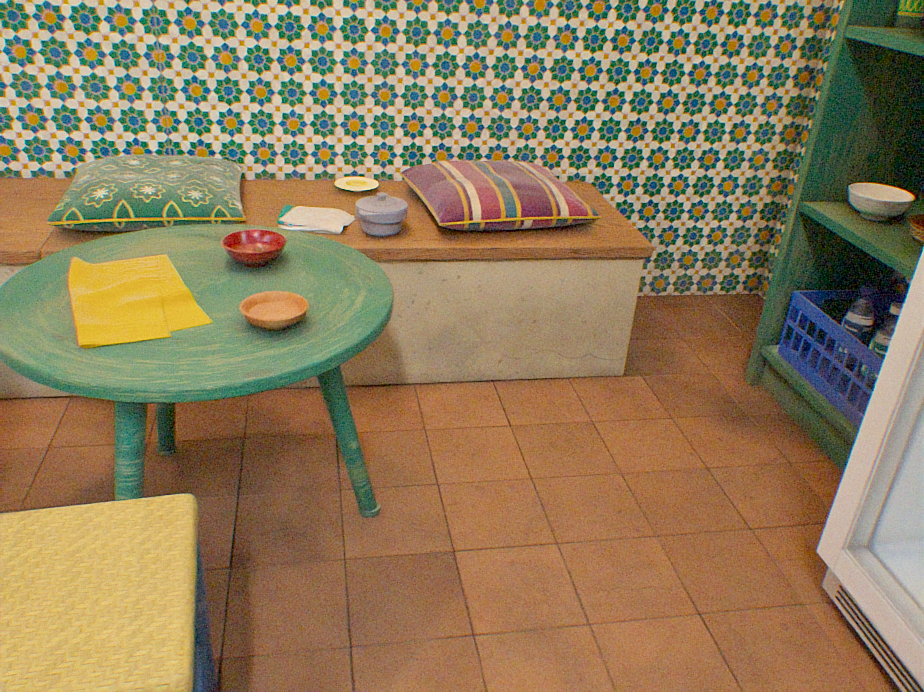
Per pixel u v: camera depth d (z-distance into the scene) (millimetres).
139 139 2104
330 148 2199
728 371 2184
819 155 1837
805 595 1464
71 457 1687
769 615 1415
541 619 1376
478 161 2127
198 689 1088
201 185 1835
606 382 2093
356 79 2124
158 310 1237
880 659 1296
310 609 1365
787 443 1894
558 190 1972
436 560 1485
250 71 2071
